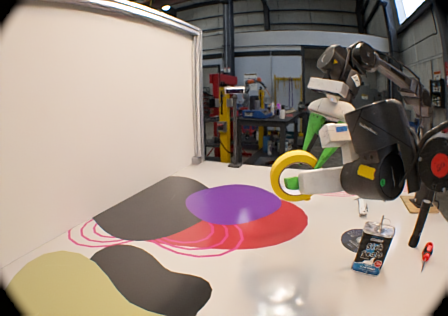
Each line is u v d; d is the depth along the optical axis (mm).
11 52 335
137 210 739
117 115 756
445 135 162
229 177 1055
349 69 453
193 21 13650
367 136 218
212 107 3880
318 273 433
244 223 668
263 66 7132
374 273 382
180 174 1102
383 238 366
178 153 1143
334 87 420
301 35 6429
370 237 385
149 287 404
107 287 383
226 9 6670
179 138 1140
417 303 259
